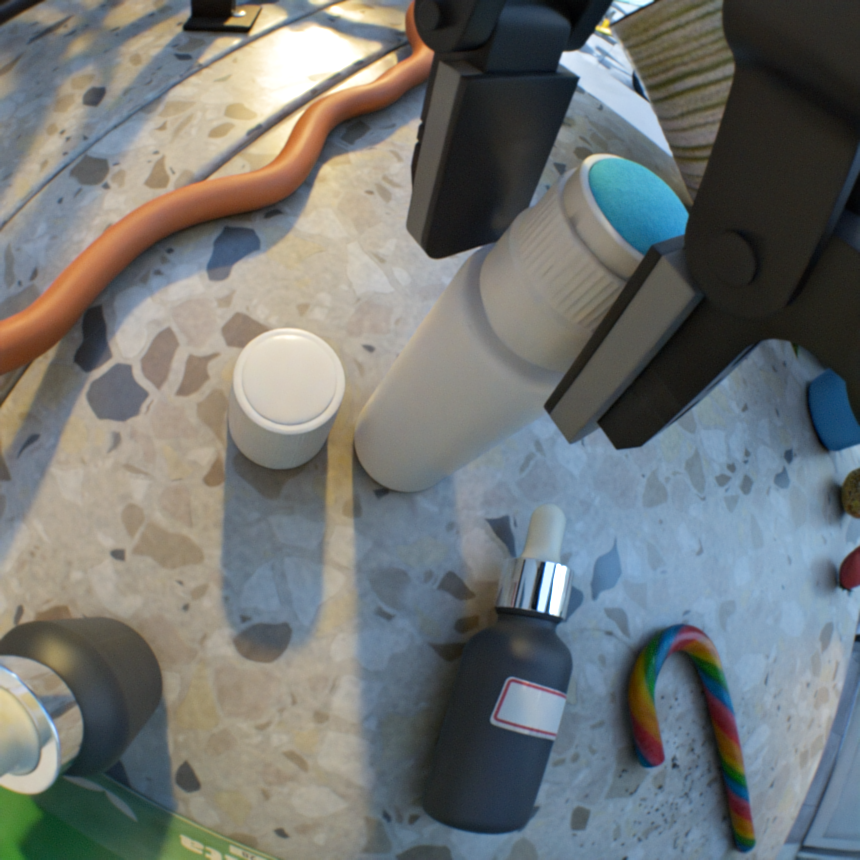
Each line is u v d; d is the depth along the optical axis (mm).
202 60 194
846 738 1279
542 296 75
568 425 74
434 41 57
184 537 136
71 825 63
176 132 176
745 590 199
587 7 53
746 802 152
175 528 136
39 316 114
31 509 121
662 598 182
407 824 127
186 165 173
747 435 228
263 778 120
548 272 72
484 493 171
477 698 125
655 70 195
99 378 140
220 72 194
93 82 170
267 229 175
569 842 138
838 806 1058
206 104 185
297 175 172
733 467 217
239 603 136
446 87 62
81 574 121
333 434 160
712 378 52
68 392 135
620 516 186
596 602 172
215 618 132
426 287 189
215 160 178
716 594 192
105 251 134
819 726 195
